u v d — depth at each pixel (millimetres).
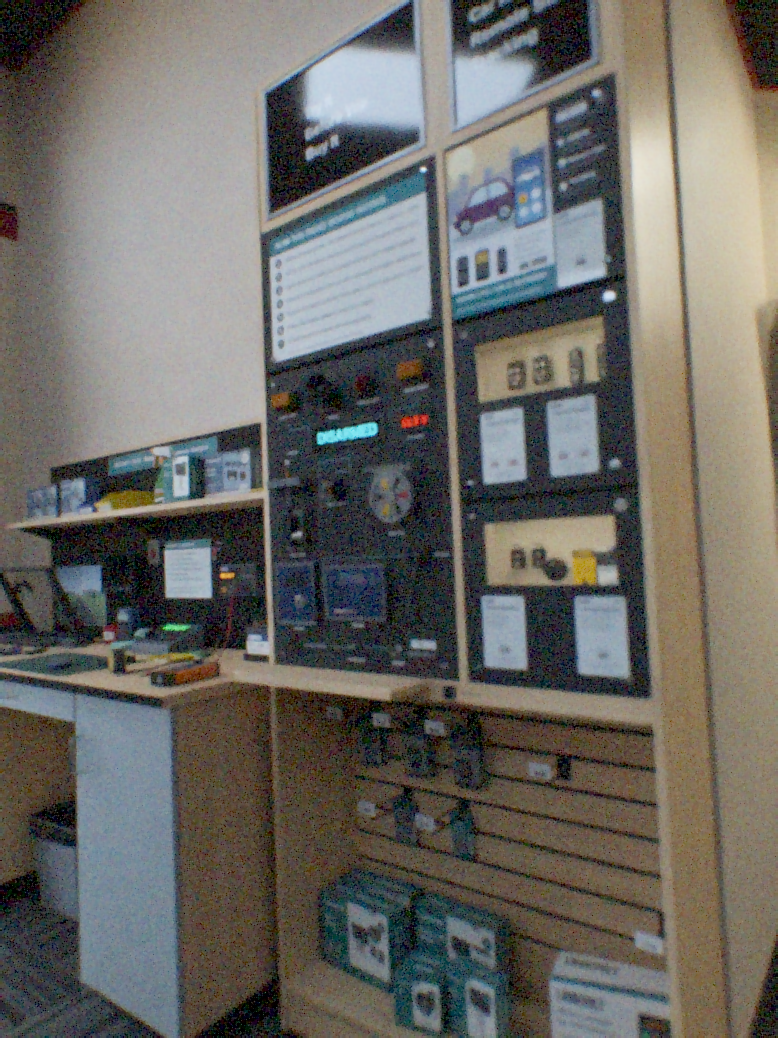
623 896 1495
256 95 1821
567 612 1276
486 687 1377
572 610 1270
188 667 1712
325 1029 1645
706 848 1347
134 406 2721
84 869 1801
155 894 1609
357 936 1715
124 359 2768
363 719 1923
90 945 1779
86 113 2972
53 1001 1860
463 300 1421
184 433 2460
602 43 1247
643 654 1191
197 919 1607
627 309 1219
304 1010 1688
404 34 1526
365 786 1938
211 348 2432
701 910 1288
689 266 1491
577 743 1562
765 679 1977
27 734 2493
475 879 1719
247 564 2184
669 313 1369
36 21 3081
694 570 1407
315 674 1582
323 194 1665
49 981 1951
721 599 1550
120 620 2527
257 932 1750
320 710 1876
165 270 2605
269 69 2266
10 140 3349
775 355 2513
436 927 1670
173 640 2225
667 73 1485
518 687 1339
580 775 1557
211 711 1676
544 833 1608
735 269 1990
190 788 1613
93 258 2922
